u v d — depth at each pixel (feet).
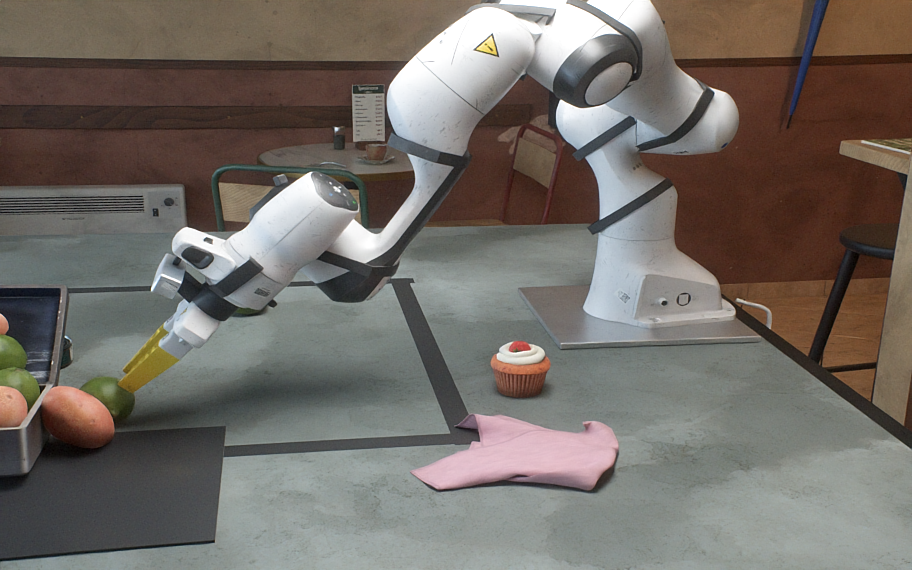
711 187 14.328
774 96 14.074
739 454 4.214
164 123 12.788
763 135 14.221
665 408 4.625
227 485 3.913
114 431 4.346
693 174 14.224
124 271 6.495
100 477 3.949
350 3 12.776
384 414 4.520
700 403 4.684
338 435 4.320
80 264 6.625
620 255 5.541
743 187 14.409
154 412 4.523
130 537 3.554
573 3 4.412
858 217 14.848
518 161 13.071
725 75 13.866
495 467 3.940
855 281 15.145
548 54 4.356
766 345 5.400
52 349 4.574
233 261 4.149
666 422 4.486
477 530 3.625
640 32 4.587
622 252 5.532
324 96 13.056
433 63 4.225
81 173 12.858
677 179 14.207
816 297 15.082
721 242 14.612
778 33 13.820
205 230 13.324
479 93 4.244
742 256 14.735
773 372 5.051
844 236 9.299
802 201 14.625
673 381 4.921
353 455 4.150
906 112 14.470
